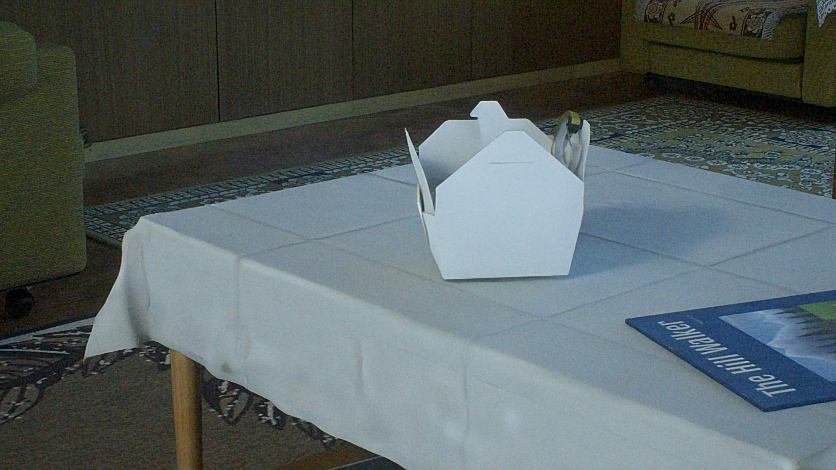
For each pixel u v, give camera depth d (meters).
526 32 4.795
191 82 3.989
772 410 1.064
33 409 2.280
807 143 4.057
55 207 2.645
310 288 1.340
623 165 1.773
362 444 1.326
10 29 2.509
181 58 3.953
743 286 1.337
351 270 1.377
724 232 1.503
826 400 1.080
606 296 1.309
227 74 4.061
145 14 3.852
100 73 3.801
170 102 3.958
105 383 2.382
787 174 3.723
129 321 1.551
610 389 1.103
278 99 4.193
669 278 1.359
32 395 2.333
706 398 1.088
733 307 1.266
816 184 3.628
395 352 1.268
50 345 2.545
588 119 4.342
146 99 3.907
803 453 0.997
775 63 4.302
